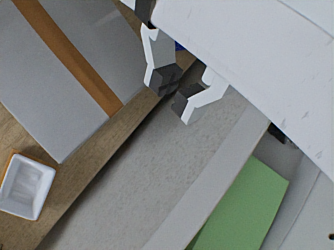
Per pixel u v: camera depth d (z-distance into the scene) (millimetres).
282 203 186
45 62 294
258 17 70
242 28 76
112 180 495
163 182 375
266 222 166
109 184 491
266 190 159
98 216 428
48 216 450
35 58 287
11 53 269
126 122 519
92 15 319
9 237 409
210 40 88
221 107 417
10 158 374
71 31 307
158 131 515
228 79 91
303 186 183
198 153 369
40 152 432
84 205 498
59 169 455
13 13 262
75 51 313
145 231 318
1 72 266
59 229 495
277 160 179
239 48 80
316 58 61
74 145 328
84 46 319
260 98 82
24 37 275
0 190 356
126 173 476
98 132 489
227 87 101
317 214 160
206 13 84
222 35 83
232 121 367
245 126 144
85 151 479
